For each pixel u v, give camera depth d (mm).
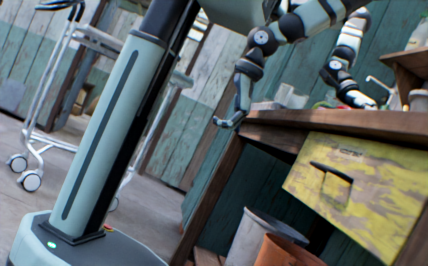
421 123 395
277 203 1951
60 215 1237
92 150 1171
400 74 1483
